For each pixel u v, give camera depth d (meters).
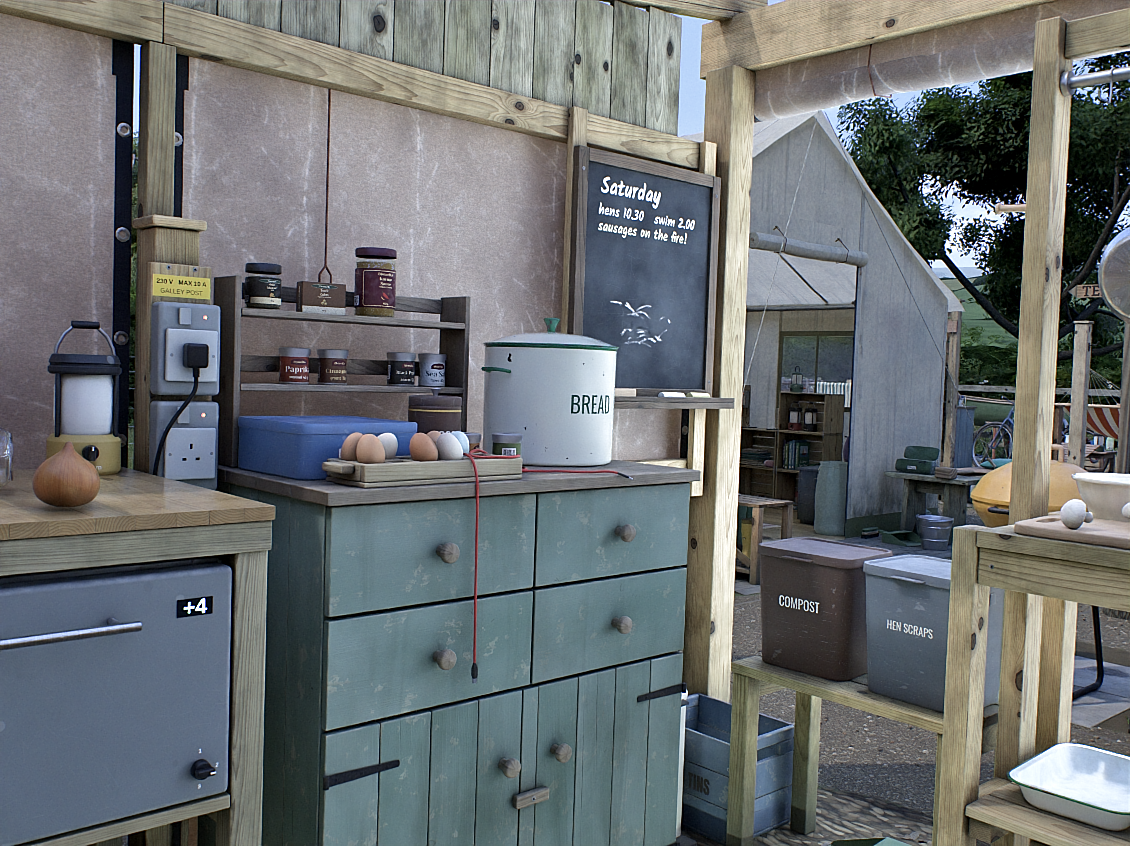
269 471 1.709
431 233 2.237
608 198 2.459
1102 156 23.108
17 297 1.704
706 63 2.841
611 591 1.935
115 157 1.792
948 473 6.920
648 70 2.588
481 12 2.239
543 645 1.830
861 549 2.344
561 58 2.397
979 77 2.363
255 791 1.365
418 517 1.638
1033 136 1.919
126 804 1.249
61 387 1.604
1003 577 1.758
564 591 1.856
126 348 1.823
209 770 1.292
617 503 1.933
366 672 1.590
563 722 1.873
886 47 2.497
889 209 26.864
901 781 2.856
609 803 1.964
